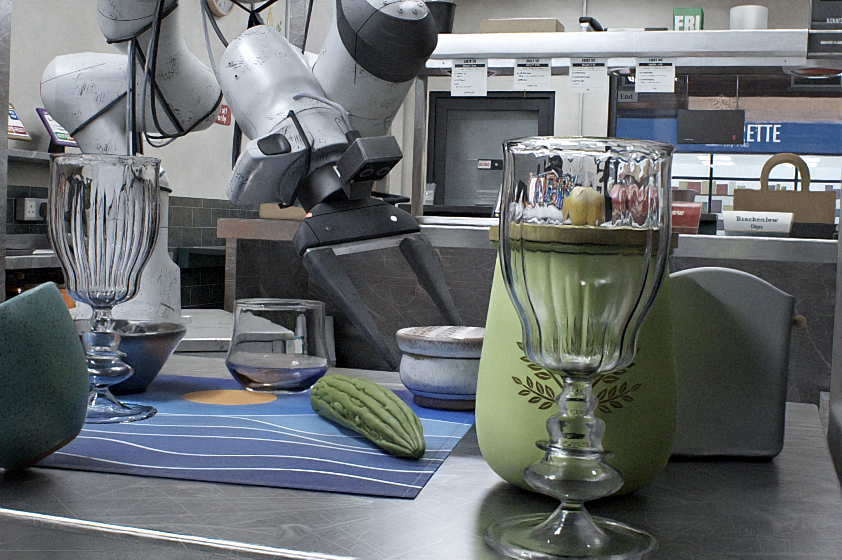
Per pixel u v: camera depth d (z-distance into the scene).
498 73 2.540
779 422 0.720
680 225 2.292
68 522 0.530
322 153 0.994
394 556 0.491
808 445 0.786
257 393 0.932
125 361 0.873
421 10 1.034
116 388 0.887
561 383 0.583
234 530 0.522
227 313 1.811
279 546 0.499
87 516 0.535
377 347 0.914
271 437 0.745
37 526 0.534
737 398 0.716
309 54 1.111
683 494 0.626
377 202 1.015
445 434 0.779
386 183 2.475
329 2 2.935
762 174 2.964
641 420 0.588
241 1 1.203
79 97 1.516
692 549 0.516
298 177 1.000
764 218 2.223
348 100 1.063
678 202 2.286
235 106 1.044
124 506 0.557
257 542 0.504
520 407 0.593
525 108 8.396
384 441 0.696
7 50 3.382
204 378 1.008
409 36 1.019
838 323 0.924
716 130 7.964
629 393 0.584
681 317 0.709
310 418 0.823
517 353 0.597
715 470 0.693
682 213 2.287
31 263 3.675
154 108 1.406
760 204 2.968
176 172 5.377
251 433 0.757
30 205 4.241
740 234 2.246
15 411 0.586
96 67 1.525
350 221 0.982
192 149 5.515
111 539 0.522
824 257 2.109
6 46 3.376
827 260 2.108
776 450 0.722
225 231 2.497
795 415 0.919
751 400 0.717
